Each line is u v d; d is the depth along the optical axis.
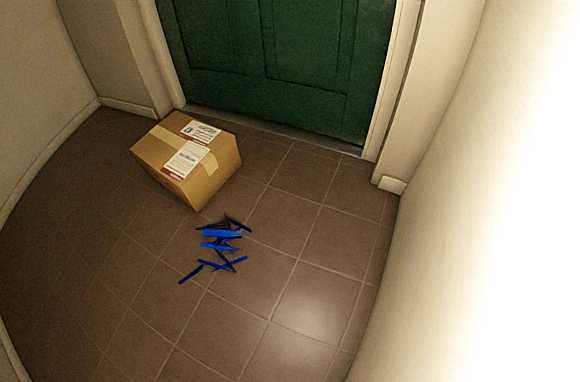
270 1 0.606
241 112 1.051
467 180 0.295
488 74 0.268
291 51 0.722
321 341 0.518
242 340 0.523
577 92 0.080
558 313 0.063
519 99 0.178
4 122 0.614
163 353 0.482
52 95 0.896
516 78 0.184
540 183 0.129
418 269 0.376
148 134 0.799
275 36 0.698
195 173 0.676
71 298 0.537
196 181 0.694
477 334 0.142
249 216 0.753
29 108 0.764
